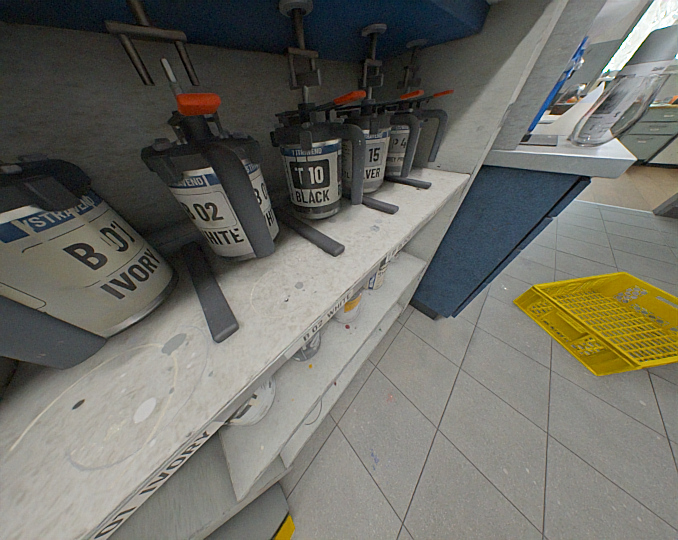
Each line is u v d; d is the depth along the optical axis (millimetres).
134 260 166
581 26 311
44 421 120
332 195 295
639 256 1242
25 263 112
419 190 384
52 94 205
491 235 575
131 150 265
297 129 221
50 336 98
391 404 726
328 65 416
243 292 196
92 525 87
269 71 341
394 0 197
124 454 105
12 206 102
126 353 152
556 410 677
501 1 294
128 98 243
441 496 549
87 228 135
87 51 208
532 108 390
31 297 120
